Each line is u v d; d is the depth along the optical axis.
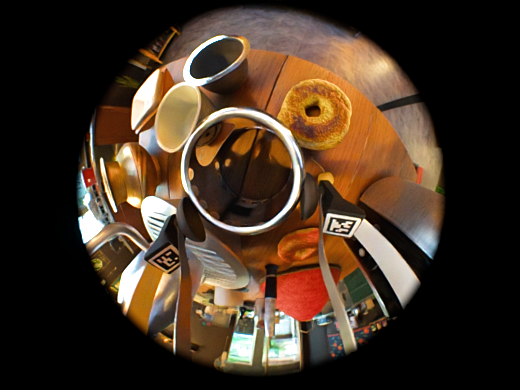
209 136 0.106
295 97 0.085
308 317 0.135
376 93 0.396
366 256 0.087
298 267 0.219
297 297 0.171
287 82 0.094
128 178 0.080
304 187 0.057
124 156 0.070
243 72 0.069
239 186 0.156
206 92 0.105
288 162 0.136
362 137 0.105
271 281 0.178
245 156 0.139
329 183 0.060
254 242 0.196
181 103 0.082
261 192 0.156
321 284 0.176
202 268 0.111
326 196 0.061
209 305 0.395
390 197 0.072
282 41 0.363
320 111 0.105
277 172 0.143
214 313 0.400
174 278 0.061
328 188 0.055
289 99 0.087
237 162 0.143
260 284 0.260
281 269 0.230
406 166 0.093
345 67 0.381
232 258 0.097
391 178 0.094
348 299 0.992
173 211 0.083
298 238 0.152
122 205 0.680
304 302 0.160
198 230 0.078
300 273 0.208
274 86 0.103
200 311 1.229
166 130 0.086
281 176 0.144
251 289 0.320
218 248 0.093
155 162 0.147
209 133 0.101
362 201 0.119
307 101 0.085
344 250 0.192
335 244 0.184
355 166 0.124
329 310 1.090
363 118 0.093
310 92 0.078
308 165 0.134
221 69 0.082
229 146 0.136
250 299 0.413
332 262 0.212
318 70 0.077
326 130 0.091
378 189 0.097
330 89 0.069
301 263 0.215
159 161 0.154
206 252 0.101
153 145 0.141
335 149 0.121
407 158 0.086
